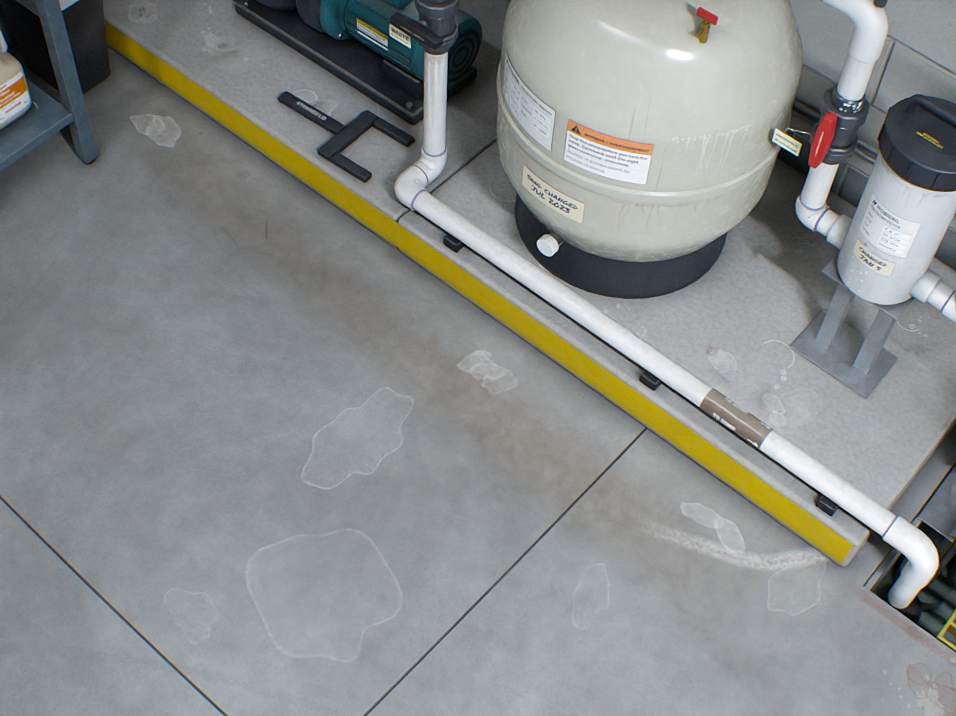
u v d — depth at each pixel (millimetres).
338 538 2661
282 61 3282
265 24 3318
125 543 2634
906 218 2306
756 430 2615
